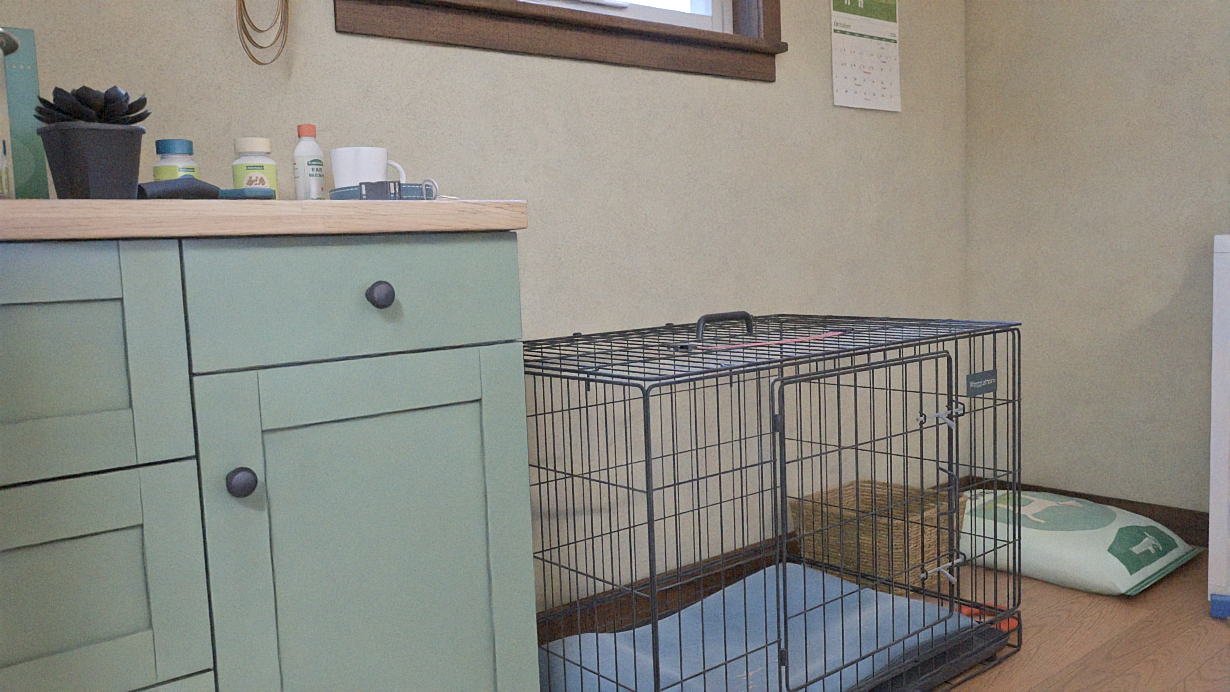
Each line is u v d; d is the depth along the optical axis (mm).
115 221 1014
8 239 957
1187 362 2480
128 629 1071
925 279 2781
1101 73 2573
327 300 1189
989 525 2390
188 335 1094
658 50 2089
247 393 1133
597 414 1940
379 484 1253
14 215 956
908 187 2708
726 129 2248
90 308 1033
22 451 992
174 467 1086
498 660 1372
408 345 1261
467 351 1317
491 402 1345
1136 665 1826
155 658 1083
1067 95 2644
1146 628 1994
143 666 1075
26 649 1010
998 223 2826
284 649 1184
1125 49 2522
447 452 1314
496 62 1851
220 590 1124
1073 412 2712
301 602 1195
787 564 2143
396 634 1278
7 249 976
